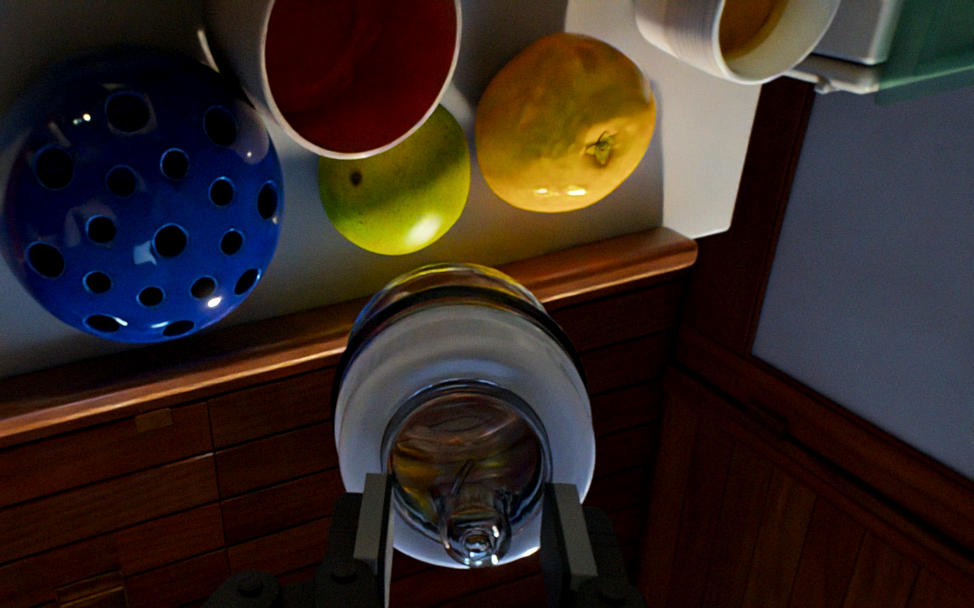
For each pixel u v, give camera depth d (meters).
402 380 0.233
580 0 0.453
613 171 0.420
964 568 1.404
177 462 1.575
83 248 0.348
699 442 1.860
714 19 0.412
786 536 1.712
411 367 0.231
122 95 0.340
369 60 0.415
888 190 1.390
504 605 2.069
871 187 1.413
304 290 0.473
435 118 0.393
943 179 1.317
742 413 1.719
